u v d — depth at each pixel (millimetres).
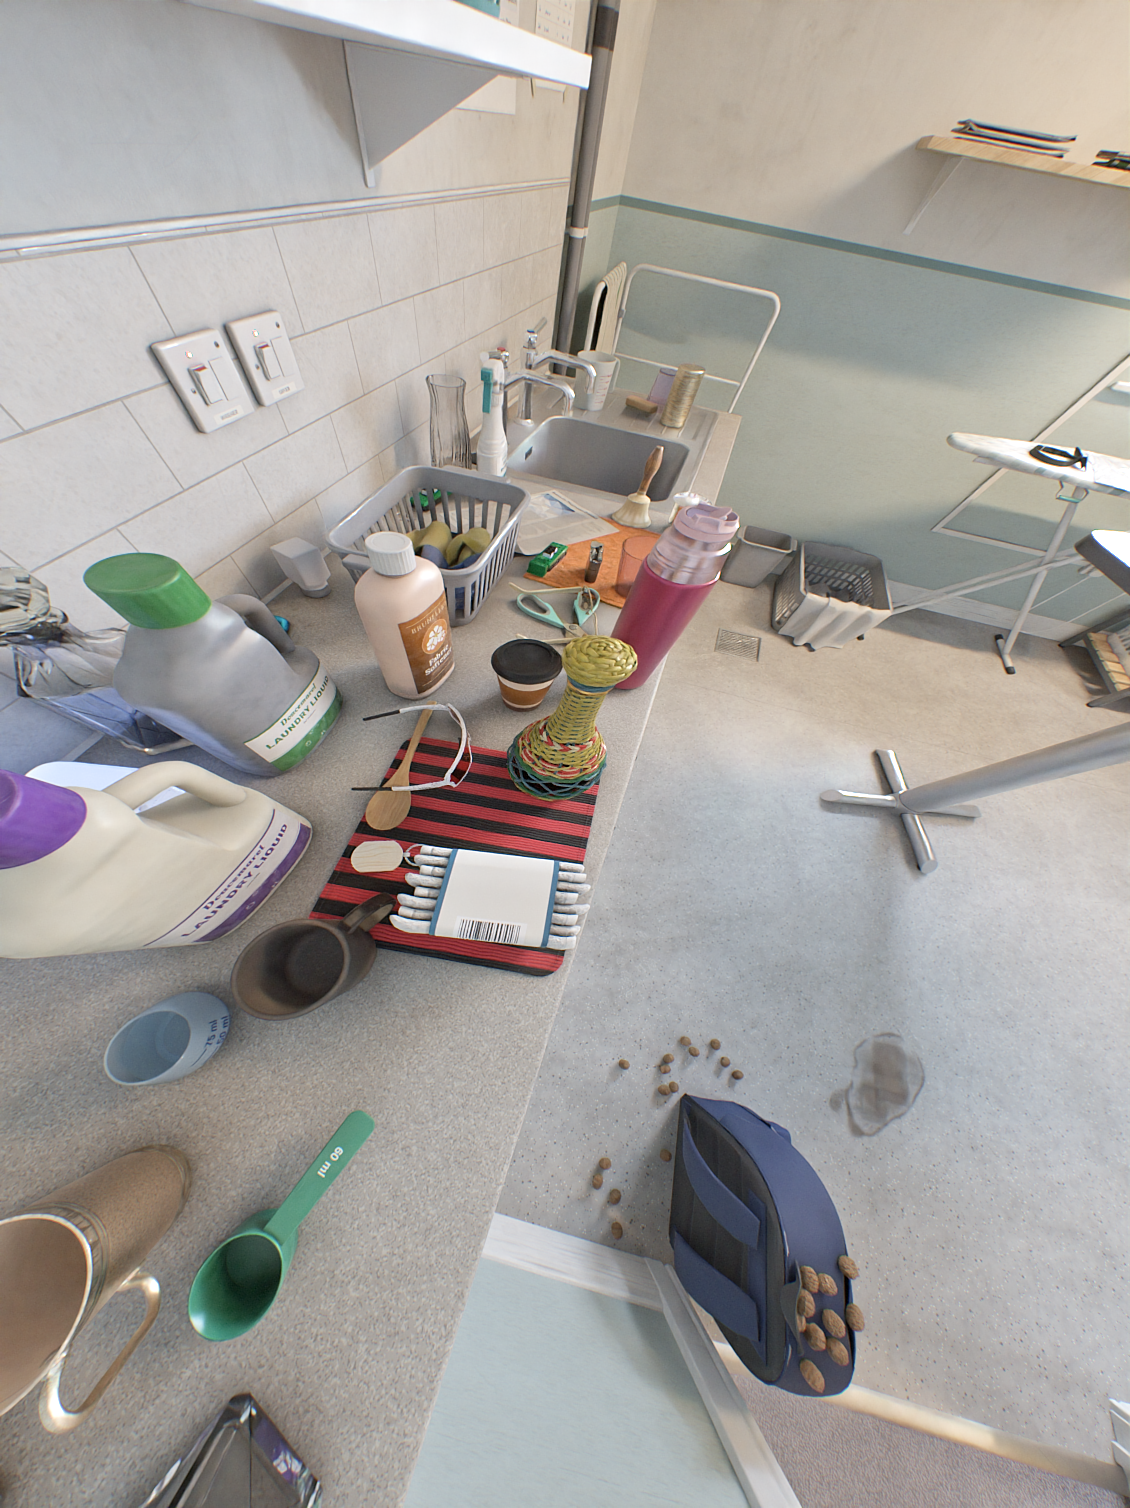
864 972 1273
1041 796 1719
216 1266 297
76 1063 357
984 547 2012
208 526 541
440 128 632
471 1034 397
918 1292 922
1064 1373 881
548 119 858
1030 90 1049
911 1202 1001
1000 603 2238
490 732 584
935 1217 991
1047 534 1899
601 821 529
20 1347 243
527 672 504
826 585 2244
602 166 1156
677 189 1311
